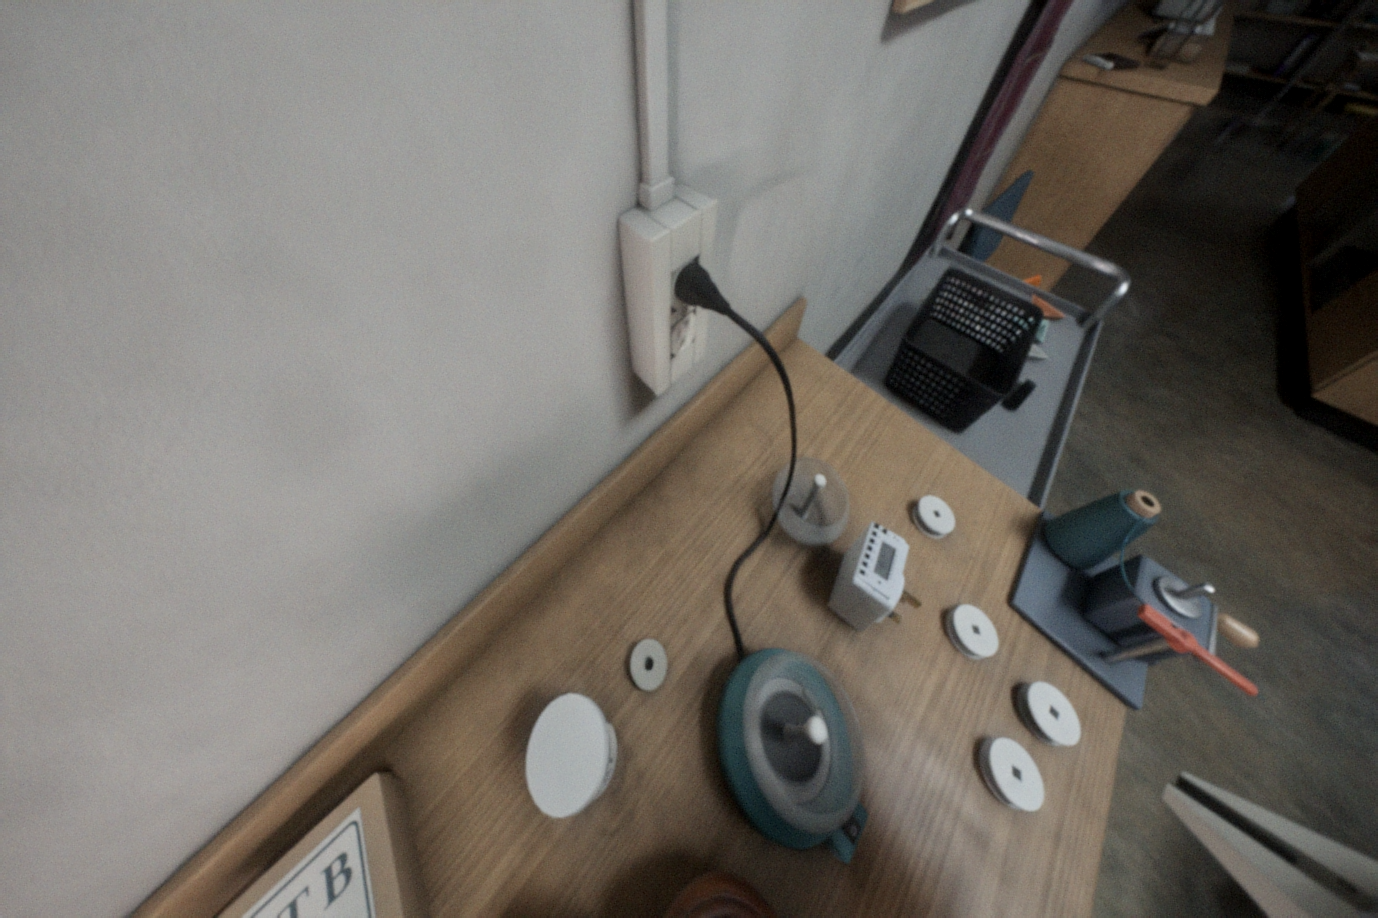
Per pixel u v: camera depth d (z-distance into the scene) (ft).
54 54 0.320
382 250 0.553
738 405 1.800
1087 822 1.002
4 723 0.504
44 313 0.376
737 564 1.360
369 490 0.723
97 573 0.499
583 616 1.292
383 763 1.082
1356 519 4.694
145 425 0.465
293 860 0.881
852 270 2.387
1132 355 6.309
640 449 1.415
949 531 1.396
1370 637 3.976
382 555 0.819
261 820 0.879
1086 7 3.962
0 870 0.584
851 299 2.731
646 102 0.715
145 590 0.545
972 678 1.183
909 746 1.093
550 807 0.799
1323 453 5.225
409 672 1.024
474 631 1.149
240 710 0.751
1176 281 7.427
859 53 1.226
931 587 1.335
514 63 0.559
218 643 0.657
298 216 0.473
